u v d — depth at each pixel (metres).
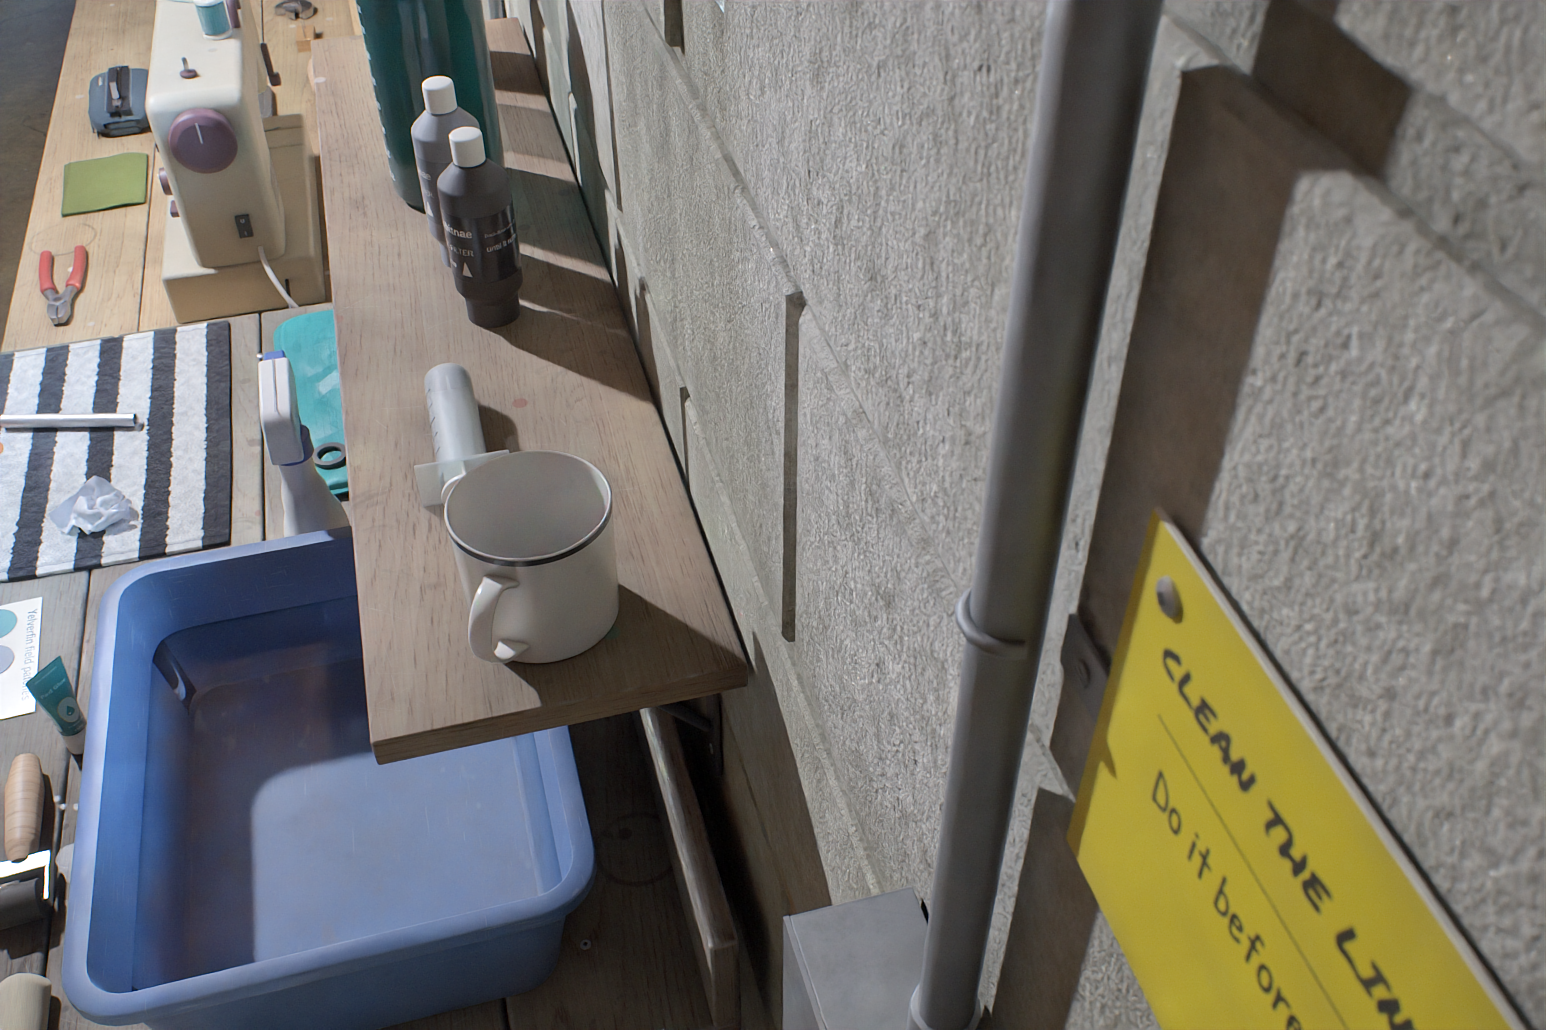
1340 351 0.206
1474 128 0.173
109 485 1.313
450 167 0.916
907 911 0.495
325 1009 0.879
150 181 1.967
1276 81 0.219
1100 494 0.296
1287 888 0.242
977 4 0.307
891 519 0.452
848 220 0.433
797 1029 0.510
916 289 0.382
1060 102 0.233
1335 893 0.227
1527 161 0.164
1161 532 0.263
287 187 1.801
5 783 1.077
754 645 0.739
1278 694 0.233
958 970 0.413
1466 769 0.196
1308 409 0.217
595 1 0.874
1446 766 0.200
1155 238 0.253
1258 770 0.244
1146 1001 0.322
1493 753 0.189
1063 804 0.358
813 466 0.543
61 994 0.947
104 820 0.890
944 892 0.391
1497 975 0.197
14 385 1.444
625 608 0.782
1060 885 0.362
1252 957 0.259
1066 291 0.255
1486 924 0.198
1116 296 0.272
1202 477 0.252
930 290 0.371
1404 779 0.210
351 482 0.862
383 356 0.959
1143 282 0.260
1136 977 0.314
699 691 0.755
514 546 0.796
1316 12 0.199
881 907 0.496
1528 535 0.175
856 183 0.418
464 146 0.899
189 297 1.673
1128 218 0.262
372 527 0.832
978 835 0.367
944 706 0.433
